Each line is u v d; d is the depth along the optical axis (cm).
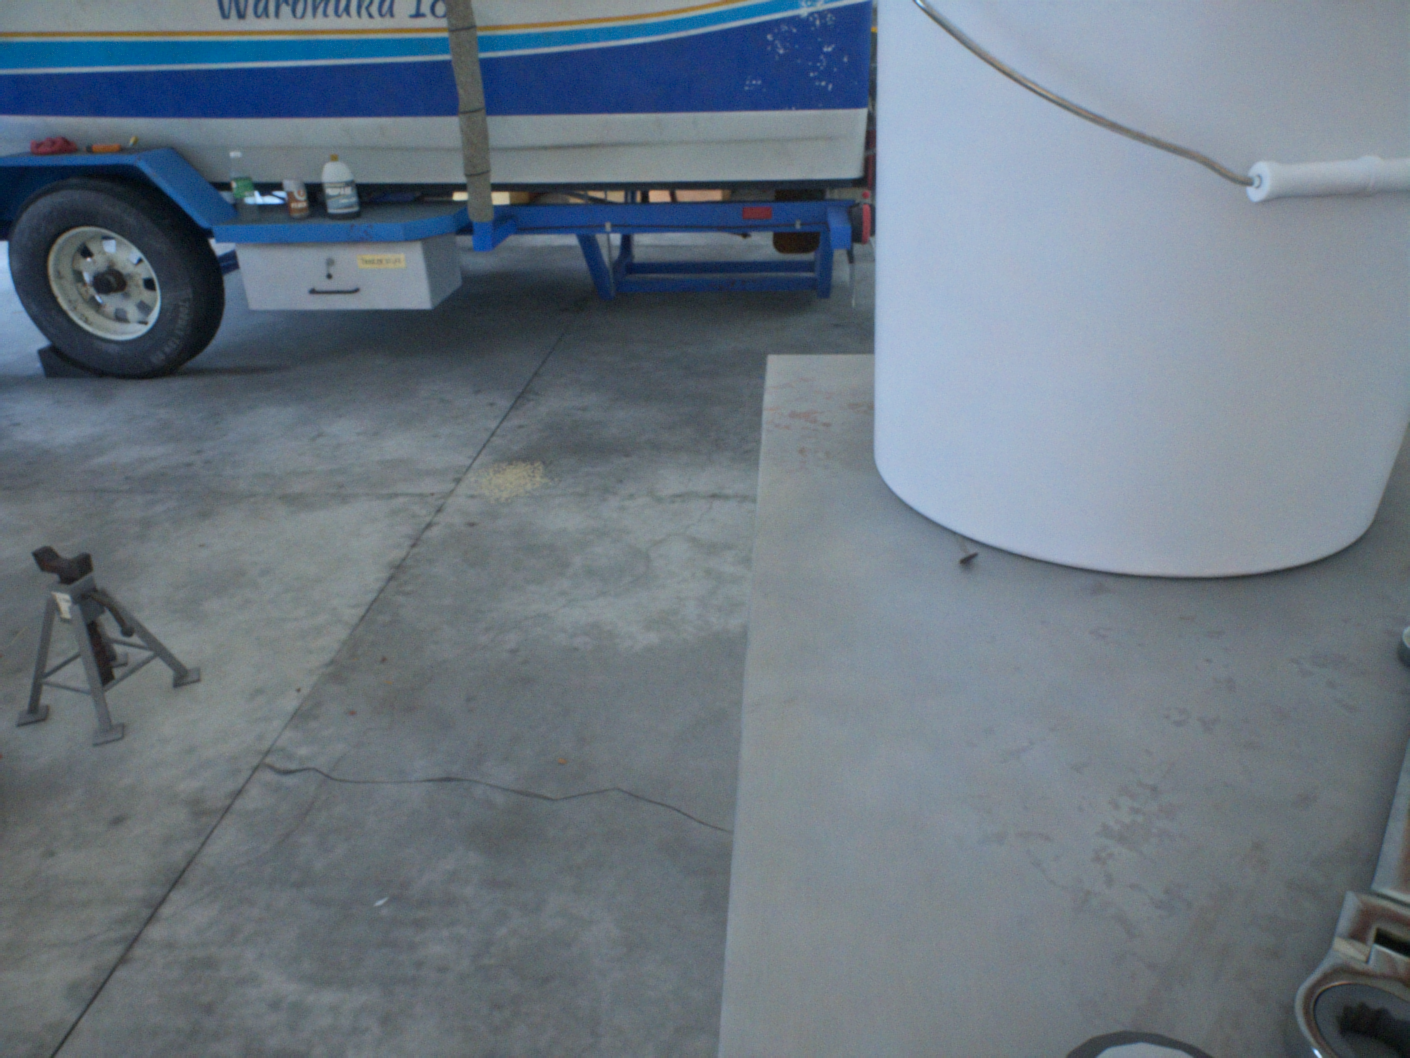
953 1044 25.8
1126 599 44.8
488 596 212.5
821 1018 26.6
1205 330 40.4
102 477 275.0
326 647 196.8
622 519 243.4
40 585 222.0
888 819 33.0
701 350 364.4
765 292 437.6
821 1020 26.5
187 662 193.4
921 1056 25.5
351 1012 123.8
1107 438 43.6
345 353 373.0
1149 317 40.7
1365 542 48.9
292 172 335.7
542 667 188.7
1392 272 39.8
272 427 305.9
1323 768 34.7
